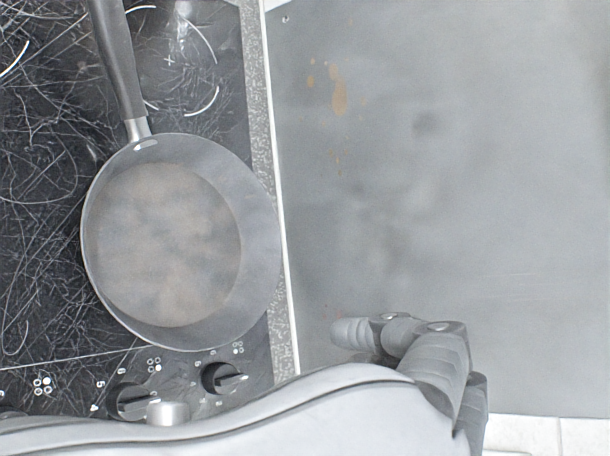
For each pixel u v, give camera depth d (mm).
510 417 494
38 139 425
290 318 655
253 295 565
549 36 481
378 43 596
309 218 647
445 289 540
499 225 509
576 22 466
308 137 652
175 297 510
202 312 533
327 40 639
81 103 463
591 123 459
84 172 457
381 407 77
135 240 484
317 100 645
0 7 407
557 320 472
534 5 490
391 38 586
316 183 642
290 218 665
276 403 75
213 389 516
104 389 437
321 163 639
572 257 467
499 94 511
